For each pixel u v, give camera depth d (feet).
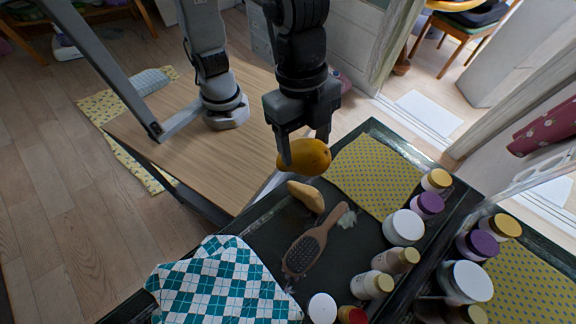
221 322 1.397
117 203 4.181
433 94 6.624
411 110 6.126
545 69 3.526
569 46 3.268
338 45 6.181
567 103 1.970
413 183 2.166
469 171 3.826
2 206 4.048
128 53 6.627
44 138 4.840
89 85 5.789
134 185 4.396
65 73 5.951
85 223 3.959
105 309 3.339
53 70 5.972
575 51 3.242
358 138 2.428
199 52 1.888
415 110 6.138
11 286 3.451
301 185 1.907
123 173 4.520
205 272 1.531
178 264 1.572
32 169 4.446
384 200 2.041
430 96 6.563
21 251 3.692
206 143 2.408
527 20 5.132
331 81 1.034
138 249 3.782
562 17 4.602
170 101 2.710
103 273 3.573
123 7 6.795
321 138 1.333
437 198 1.901
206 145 2.394
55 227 3.901
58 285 3.471
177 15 1.702
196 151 2.343
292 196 2.021
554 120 1.899
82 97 5.549
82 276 3.541
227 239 1.750
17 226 3.885
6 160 4.515
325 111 0.977
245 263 1.655
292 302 1.545
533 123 2.198
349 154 2.302
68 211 4.053
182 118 2.201
